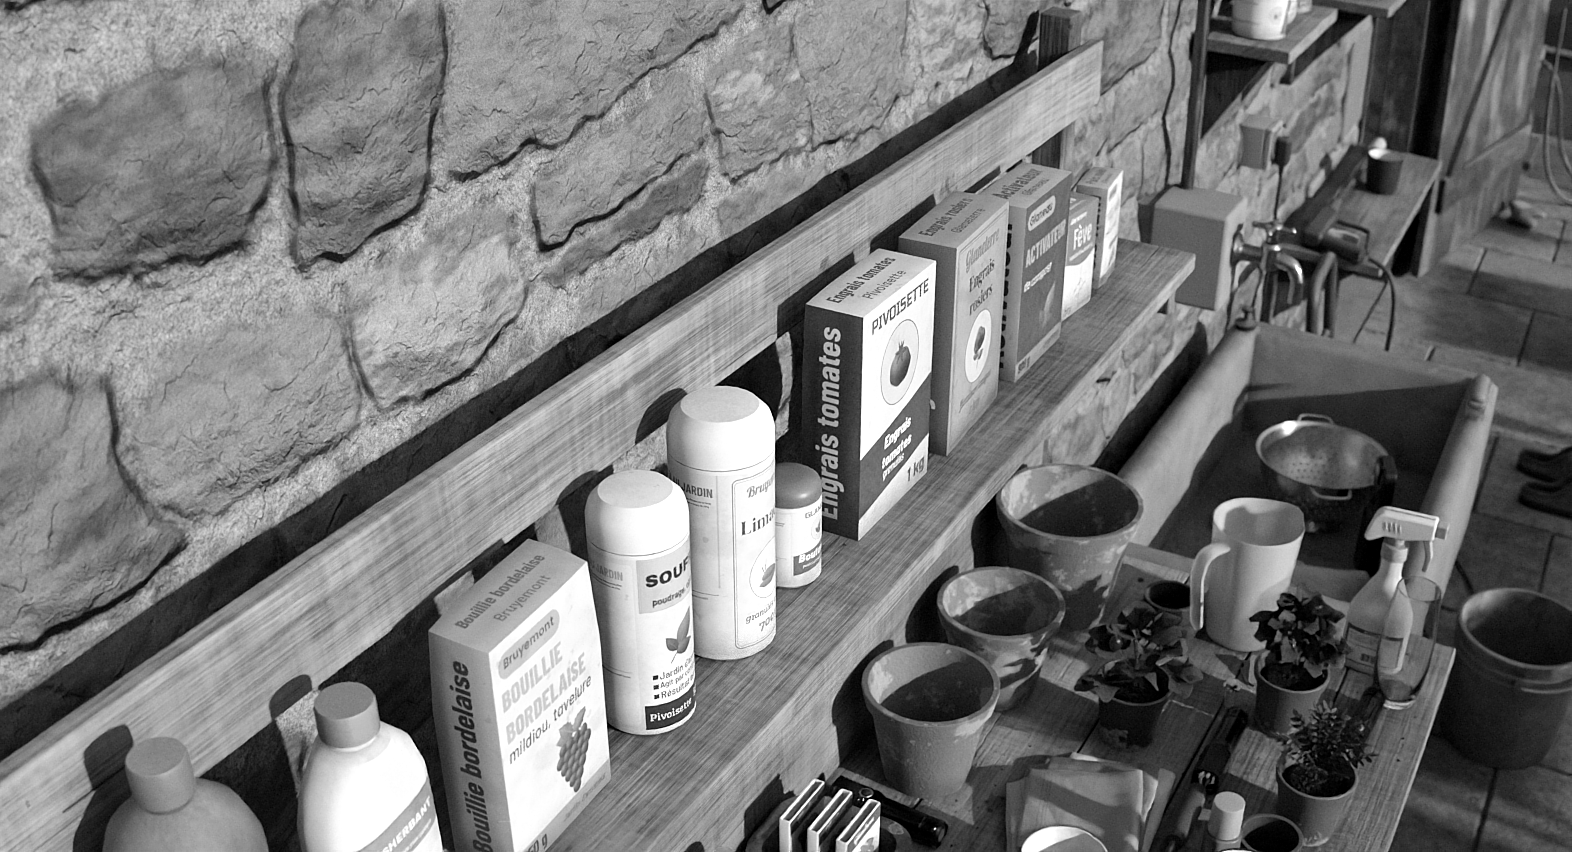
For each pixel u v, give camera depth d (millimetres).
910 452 1468
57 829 789
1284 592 1851
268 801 1054
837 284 1369
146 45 833
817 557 1349
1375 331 4964
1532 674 3013
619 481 1125
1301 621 1810
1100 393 2591
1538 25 5547
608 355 1165
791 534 1321
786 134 1474
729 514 1196
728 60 1353
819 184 1557
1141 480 2540
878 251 1432
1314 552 2743
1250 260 2526
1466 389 2854
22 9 751
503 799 1016
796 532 1321
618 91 1231
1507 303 5178
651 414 1222
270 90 910
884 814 1740
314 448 1030
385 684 1144
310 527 1031
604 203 1244
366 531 962
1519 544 3887
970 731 1749
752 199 1453
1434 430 2919
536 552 1055
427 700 1199
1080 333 1783
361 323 1033
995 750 1871
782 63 1433
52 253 804
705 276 1412
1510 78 5456
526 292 1198
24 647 845
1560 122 6088
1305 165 3685
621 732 1187
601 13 1168
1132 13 2237
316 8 932
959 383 1528
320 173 953
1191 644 2049
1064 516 2138
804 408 1381
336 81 942
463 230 1108
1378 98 5074
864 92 1579
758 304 1327
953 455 1546
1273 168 3337
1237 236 2522
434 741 1230
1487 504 4055
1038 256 1644
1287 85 3331
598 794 1127
